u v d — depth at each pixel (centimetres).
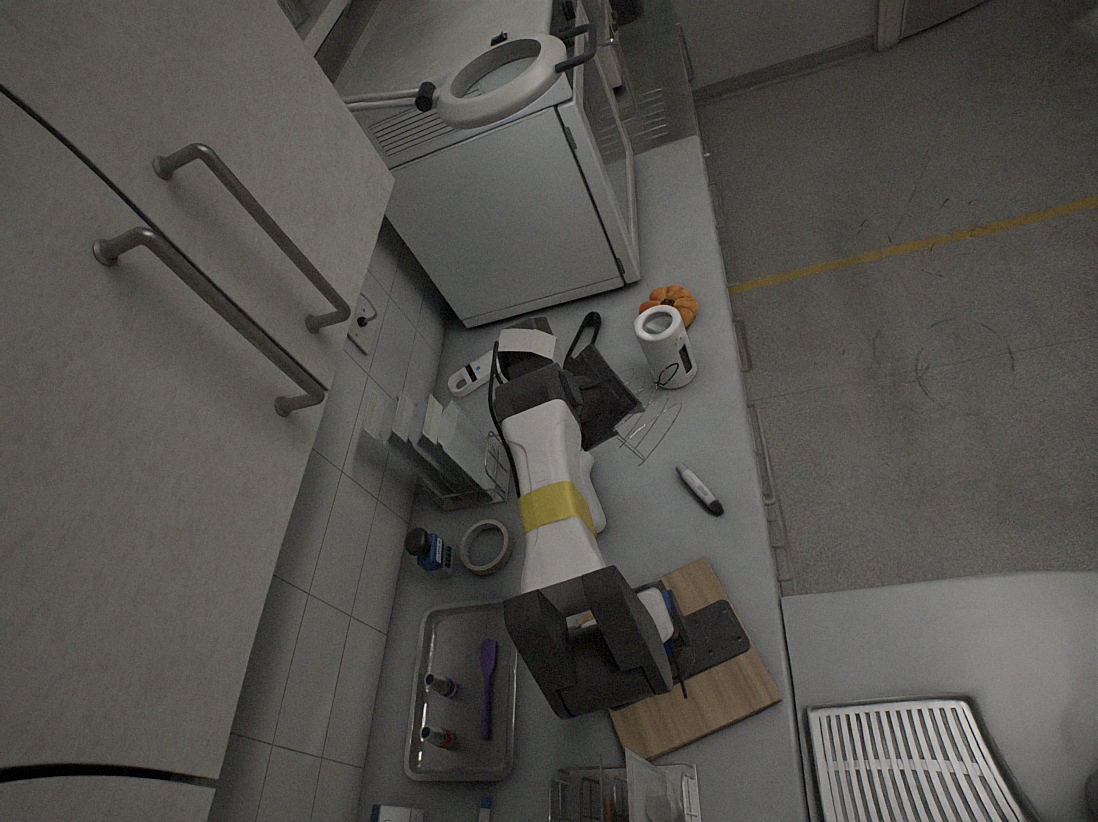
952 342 186.3
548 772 81.2
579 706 47.6
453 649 96.7
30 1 34.6
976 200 211.1
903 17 269.1
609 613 43.8
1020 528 151.2
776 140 271.6
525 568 47.8
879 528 166.1
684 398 105.5
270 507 43.8
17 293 30.1
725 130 290.1
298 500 90.1
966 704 66.7
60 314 31.9
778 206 248.5
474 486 107.8
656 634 50.2
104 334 34.2
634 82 170.7
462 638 97.1
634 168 148.0
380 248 123.5
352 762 89.5
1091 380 164.2
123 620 32.1
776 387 203.1
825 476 180.3
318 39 88.0
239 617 39.5
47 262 31.7
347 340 107.9
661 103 159.2
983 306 188.3
